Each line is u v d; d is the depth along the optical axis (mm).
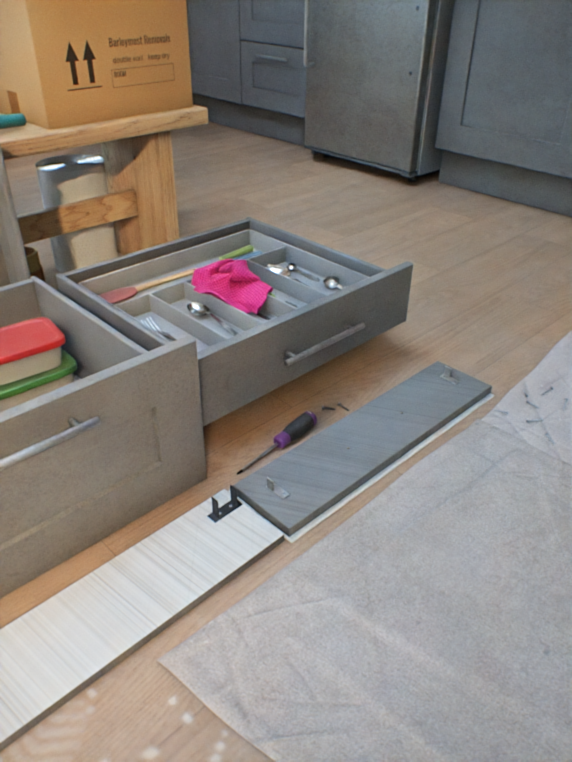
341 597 923
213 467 1166
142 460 1016
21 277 1337
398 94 2456
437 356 1502
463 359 1492
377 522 1047
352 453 1166
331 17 2543
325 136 2796
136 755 745
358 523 1044
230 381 1123
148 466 1030
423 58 2334
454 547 1003
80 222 1711
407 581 950
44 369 1186
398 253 2024
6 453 828
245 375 1145
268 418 1292
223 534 1010
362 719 780
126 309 1320
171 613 888
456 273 1901
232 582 953
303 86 2915
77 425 858
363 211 2354
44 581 950
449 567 970
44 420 848
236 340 1097
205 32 3254
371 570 965
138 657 849
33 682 801
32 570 940
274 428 1265
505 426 1277
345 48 2551
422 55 2327
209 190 2541
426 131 2523
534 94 2199
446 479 1139
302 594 931
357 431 1220
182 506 1083
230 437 1240
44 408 840
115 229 1957
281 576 954
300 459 1150
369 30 2442
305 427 1235
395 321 1428
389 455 1162
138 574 943
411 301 1741
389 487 1115
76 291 1319
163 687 815
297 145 3166
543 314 1688
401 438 1204
